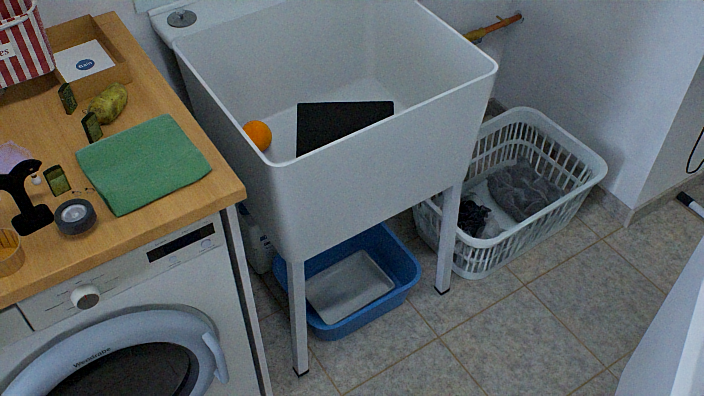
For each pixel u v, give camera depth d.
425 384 1.901
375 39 1.839
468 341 1.991
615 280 2.132
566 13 2.118
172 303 1.345
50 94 1.341
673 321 1.394
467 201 2.212
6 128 1.276
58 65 1.394
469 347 1.978
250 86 1.725
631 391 1.577
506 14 2.333
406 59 1.750
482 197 2.358
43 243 1.094
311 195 1.375
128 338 1.251
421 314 2.052
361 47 1.855
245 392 1.726
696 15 1.745
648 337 1.676
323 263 2.171
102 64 1.396
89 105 1.254
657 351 1.439
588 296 2.093
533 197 2.250
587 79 2.157
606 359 1.950
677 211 2.319
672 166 2.175
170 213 1.134
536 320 2.037
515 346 1.979
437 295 2.097
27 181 1.185
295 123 1.804
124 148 1.214
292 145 1.748
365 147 1.366
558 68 2.247
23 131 1.270
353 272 2.146
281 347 1.980
